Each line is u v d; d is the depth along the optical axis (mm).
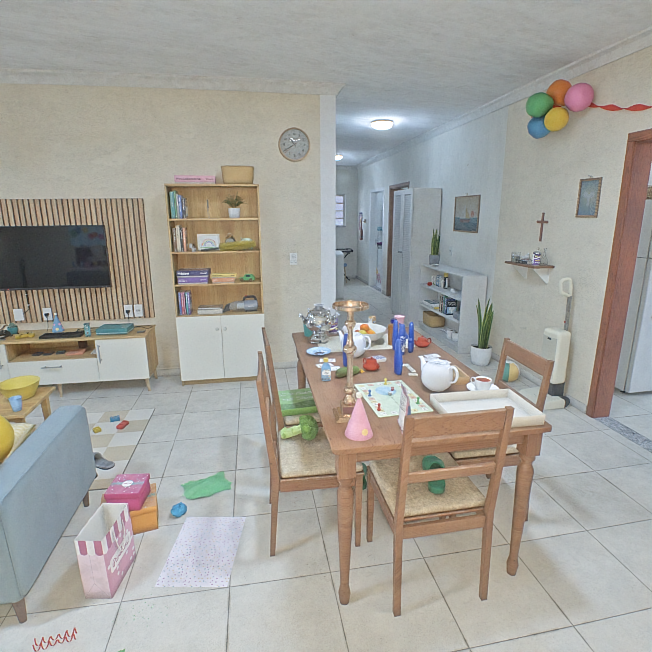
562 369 3482
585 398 3424
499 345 4630
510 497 2410
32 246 3623
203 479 2583
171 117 3724
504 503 2359
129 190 3802
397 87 3976
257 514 2280
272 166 3978
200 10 2453
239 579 1864
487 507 1677
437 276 5718
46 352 3792
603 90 3091
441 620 1668
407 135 6369
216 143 3842
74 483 2056
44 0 2293
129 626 1638
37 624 1636
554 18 2538
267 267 4195
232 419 3357
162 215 3904
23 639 1574
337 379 2162
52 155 3622
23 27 2618
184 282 3801
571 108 3184
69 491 1991
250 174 3703
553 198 3685
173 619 1671
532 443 1696
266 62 3316
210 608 1721
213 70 3489
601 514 2259
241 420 3340
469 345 4936
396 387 2054
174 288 3782
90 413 3436
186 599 1762
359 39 2882
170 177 3839
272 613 1701
